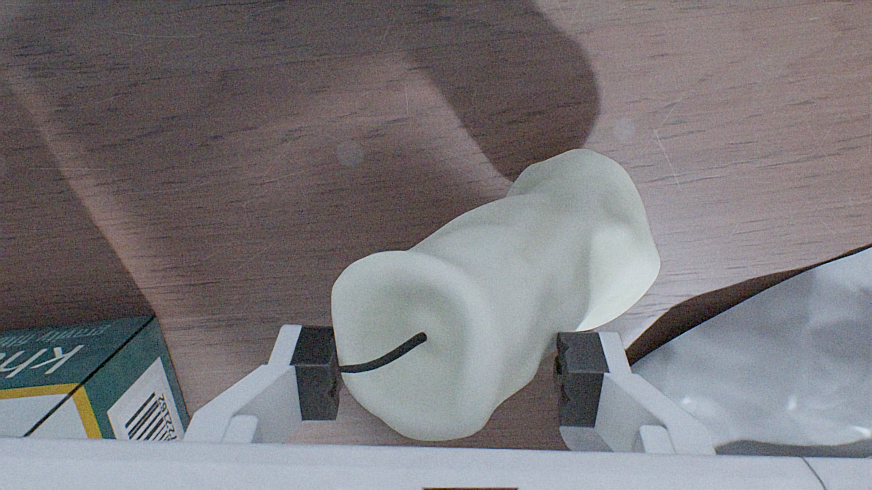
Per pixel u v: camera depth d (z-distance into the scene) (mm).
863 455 268
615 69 267
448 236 157
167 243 306
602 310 220
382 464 120
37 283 318
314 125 283
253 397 145
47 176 300
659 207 284
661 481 117
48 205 304
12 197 304
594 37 264
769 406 277
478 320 140
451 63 271
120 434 280
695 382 289
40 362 284
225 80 280
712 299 296
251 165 291
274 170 291
